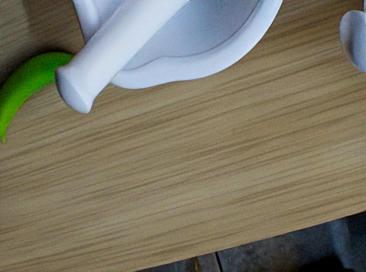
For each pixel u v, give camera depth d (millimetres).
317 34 294
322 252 1252
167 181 332
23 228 361
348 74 295
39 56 320
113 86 324
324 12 290
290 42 298
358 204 311
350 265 1246
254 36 248
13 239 365
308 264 1266
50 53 319
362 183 308
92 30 263
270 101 308
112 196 342
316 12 291
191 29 280
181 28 281
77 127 335
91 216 348
